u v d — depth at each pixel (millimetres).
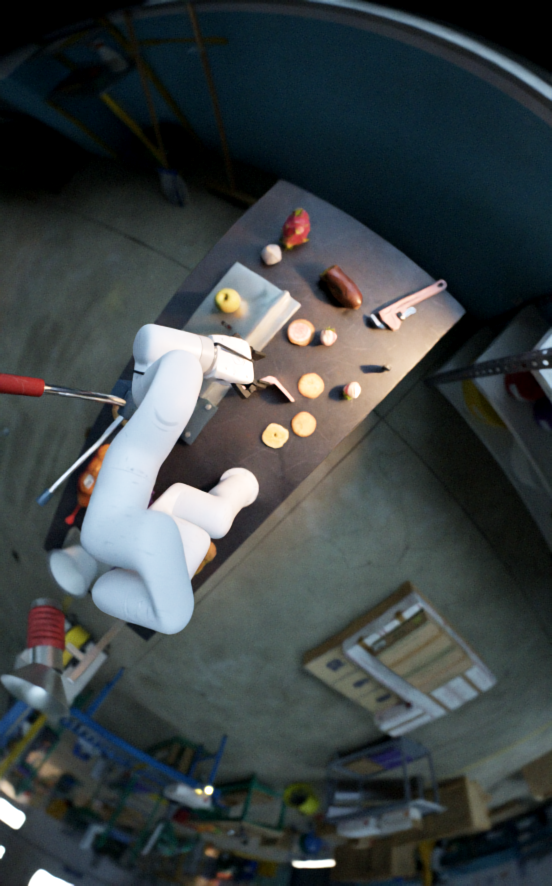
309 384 785
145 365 437
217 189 1062
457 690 1765
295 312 721
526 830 3061
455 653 1506
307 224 555
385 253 598
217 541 1034
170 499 649
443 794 2627
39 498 611
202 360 488
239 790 3255
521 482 1314
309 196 560
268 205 593
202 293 740
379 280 637
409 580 1812
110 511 364
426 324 656
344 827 1883
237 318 745
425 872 2302
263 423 859
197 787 2250
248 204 1096
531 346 767
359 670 1995
